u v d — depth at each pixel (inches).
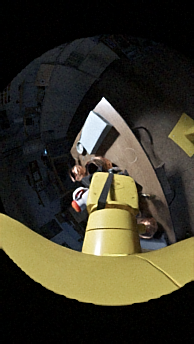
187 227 32.28
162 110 25.73
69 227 69.30
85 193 20.11
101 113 14.48
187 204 31.20
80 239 65.17
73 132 73.26
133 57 13.13
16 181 44.01
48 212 61.36
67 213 58.79
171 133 27.61
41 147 67.20
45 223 53.02
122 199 4.87
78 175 21.51
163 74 14.23
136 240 2.42
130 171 15.66
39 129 48.56
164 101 22.87
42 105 28.93
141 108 31.17
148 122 32.55
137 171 14.72
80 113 57.55
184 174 29.68
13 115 20.10
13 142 39.50
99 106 13.99
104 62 18.45
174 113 22.91
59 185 64.99
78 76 23.60
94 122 14.09
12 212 23.28
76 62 12.27
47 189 61.39
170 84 15.97
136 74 21.34
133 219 3.50
